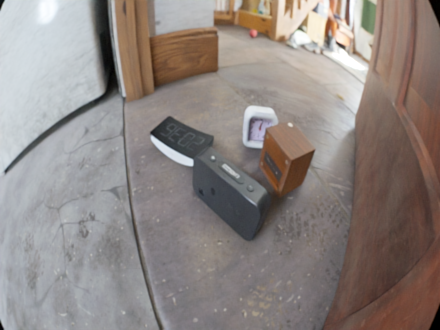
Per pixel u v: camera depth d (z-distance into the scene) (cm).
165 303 22.3
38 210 27.3
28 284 13.5
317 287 23.1
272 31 147.5
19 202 26.1
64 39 35.7
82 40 41.7
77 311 17.0
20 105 30.0
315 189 36.6
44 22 23.9
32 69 29.2
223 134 47.8
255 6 181.7
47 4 20.5
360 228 22.2
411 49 8.3
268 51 114.3
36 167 37.4
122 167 39.3
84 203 31.8
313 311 20.5
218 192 30.1
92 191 34.1
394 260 8.4
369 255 15.0
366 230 19.3
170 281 24.7
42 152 42.8
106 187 35.2
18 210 24.2
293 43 134.7
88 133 48.7
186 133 43.0
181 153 38.2
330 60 144.7
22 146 37.7
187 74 72.0
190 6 56.9
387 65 22.1
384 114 22.6
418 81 7.5
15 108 27.7
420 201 6.2
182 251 28.1
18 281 11.4
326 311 19.9
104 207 31.9
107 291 21.4
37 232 23.3
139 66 54.4
